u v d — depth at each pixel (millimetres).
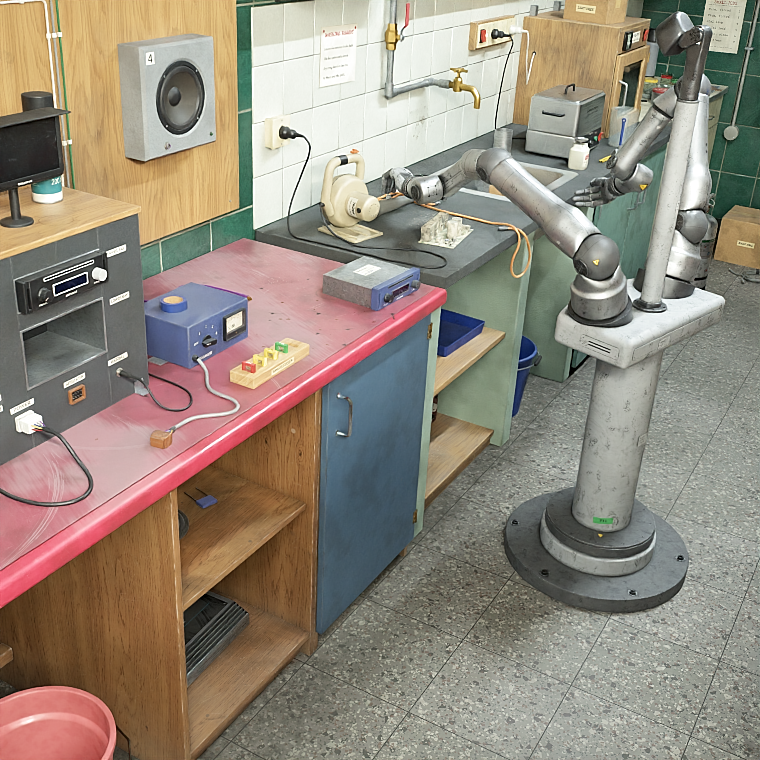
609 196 2940
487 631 2617
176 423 1831
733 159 5529
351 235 2776
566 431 3607
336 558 2432
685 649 2593
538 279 3841
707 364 4187
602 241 2340
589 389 3921
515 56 4112
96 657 2116
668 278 2609
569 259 3744
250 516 2240
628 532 2812
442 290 2499
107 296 1788
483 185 3729
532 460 3411
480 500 3173
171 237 2516
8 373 1632
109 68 2151
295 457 2262
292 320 2282
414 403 2598
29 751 2049
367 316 2325
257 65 2625
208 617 2407
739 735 2335
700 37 2233
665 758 2261
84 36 2067
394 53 3236
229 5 2439
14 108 1961
